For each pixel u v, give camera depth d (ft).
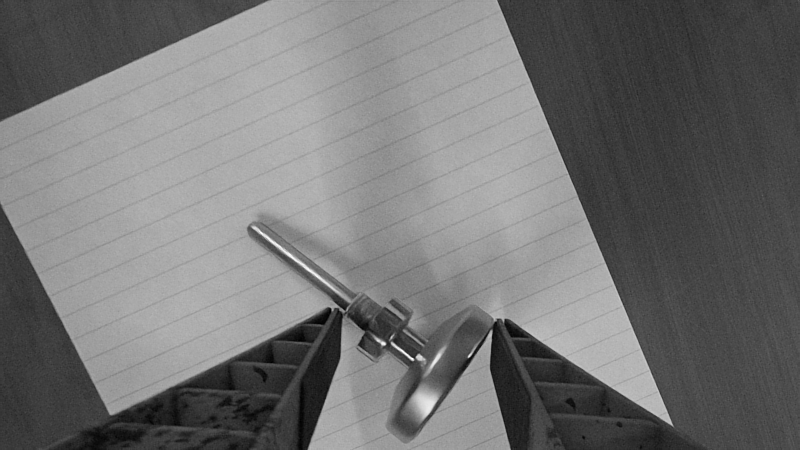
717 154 0.643
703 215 0.649
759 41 0.632
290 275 0.645
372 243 0.643
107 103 0.623
